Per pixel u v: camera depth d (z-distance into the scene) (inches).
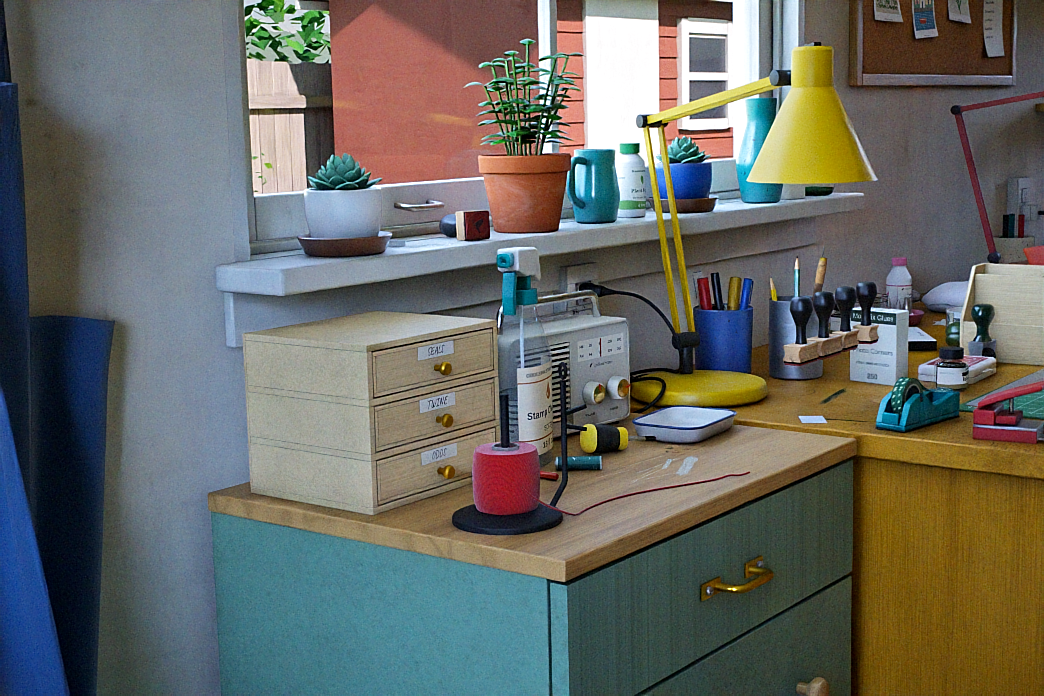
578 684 53.04
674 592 57.75
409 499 59.72
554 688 52.98
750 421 74.17
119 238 58.93
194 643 63.48
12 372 52.07
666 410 73.37
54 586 57.04
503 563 53.29
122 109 58.59
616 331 73.04
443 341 60.66
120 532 60.01
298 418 59.84
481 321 62.88
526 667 53.51
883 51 111.18
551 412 66.01
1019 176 136.78
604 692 54.39
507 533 54.95
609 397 73.05
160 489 61.44
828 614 68.65
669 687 57.98
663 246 81.04
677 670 58.36
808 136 68.32
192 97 61.27
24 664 51.99
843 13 106.66
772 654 64.57
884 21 110.94
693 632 59.12
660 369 83.26
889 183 114.83
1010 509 67.74
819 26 103.93
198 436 62.82
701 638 59.65
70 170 56.93
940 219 123.13
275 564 60.63
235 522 61.73
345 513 58.52
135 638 60.99
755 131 93.35
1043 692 67.97
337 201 64.38
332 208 64.44
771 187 93.52
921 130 118.83
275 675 61.53
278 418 60.53
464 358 61.78
